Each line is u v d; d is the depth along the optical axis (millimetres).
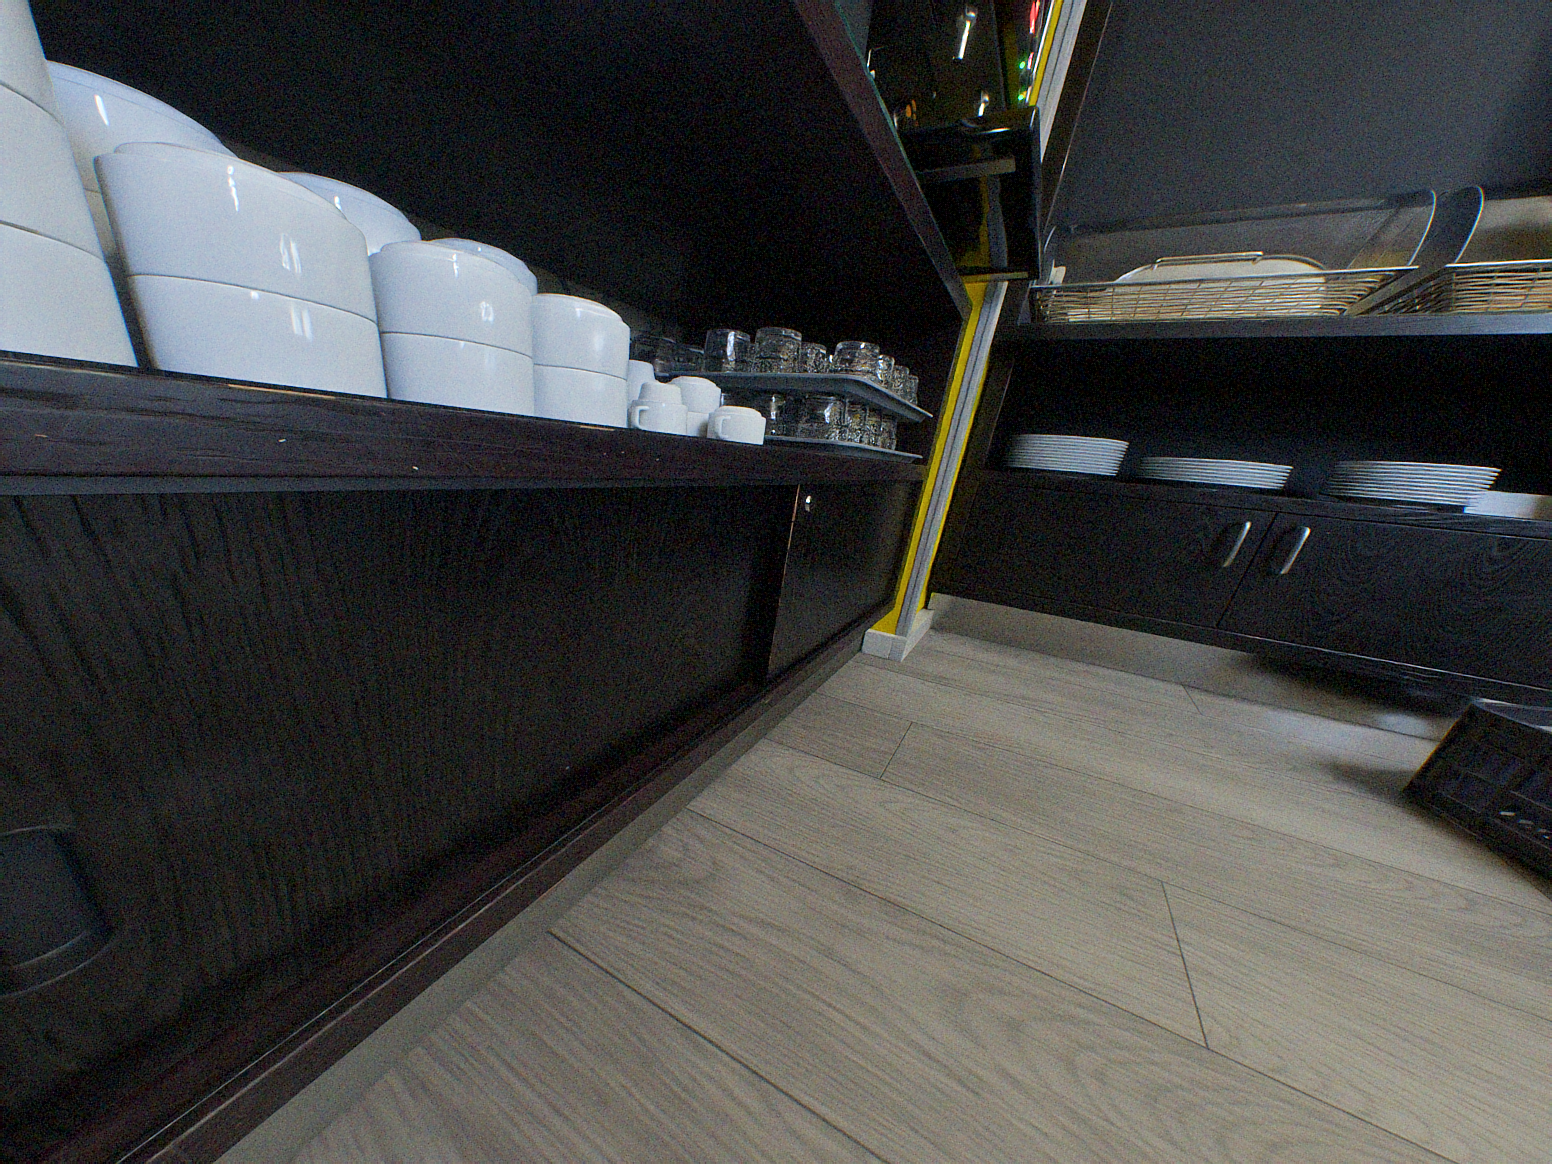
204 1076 210
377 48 353
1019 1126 334
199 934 205
